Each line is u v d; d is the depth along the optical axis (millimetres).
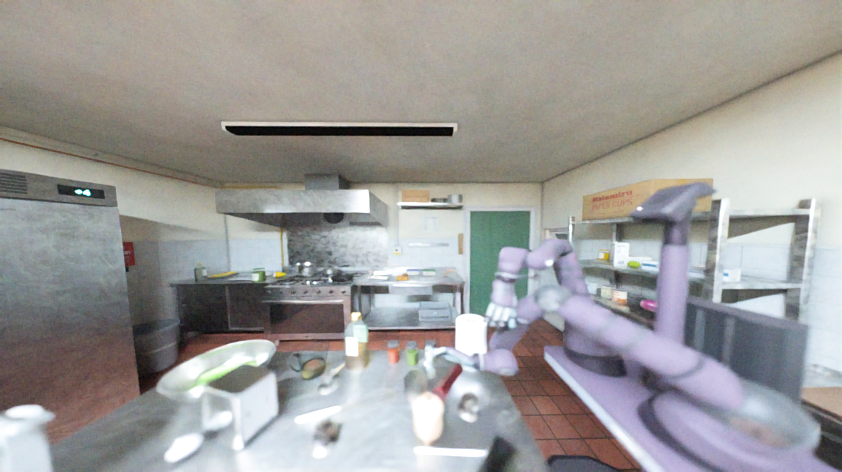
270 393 536
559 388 1503
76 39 713
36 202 957
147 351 1648
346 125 1250
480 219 2750
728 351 486
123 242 1742
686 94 1012
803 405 627
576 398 1411
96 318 1128
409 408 581
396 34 700
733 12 636
